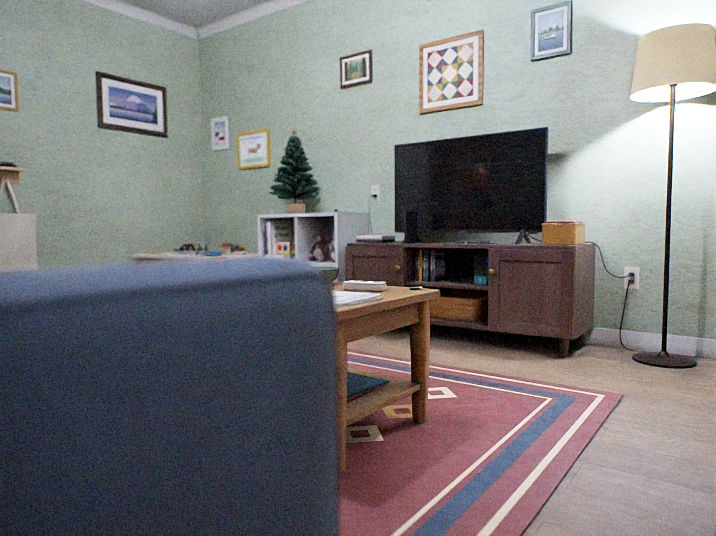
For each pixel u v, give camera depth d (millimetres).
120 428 435
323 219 3922
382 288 1692
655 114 2660
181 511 490
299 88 4067
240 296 550
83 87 3947
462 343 2959
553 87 2946
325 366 652
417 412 1744
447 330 3335
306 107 4037
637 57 2451
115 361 430
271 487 579
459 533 1113
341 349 1362
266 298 577
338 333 1350
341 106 3837
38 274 432
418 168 3271
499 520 1161
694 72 2267
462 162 3093
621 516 1184
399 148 3343
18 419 372
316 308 635
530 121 3034
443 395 2027
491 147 2982
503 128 3131
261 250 3926
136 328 449
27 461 378
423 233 3500
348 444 1576
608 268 2837
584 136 2866
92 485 419
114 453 432
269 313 571
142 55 4318
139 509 455
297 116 4098
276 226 3942
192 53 4702
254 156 4393
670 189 2462
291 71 4104
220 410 516
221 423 518
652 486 1318
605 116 2798
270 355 568
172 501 481
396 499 1254
